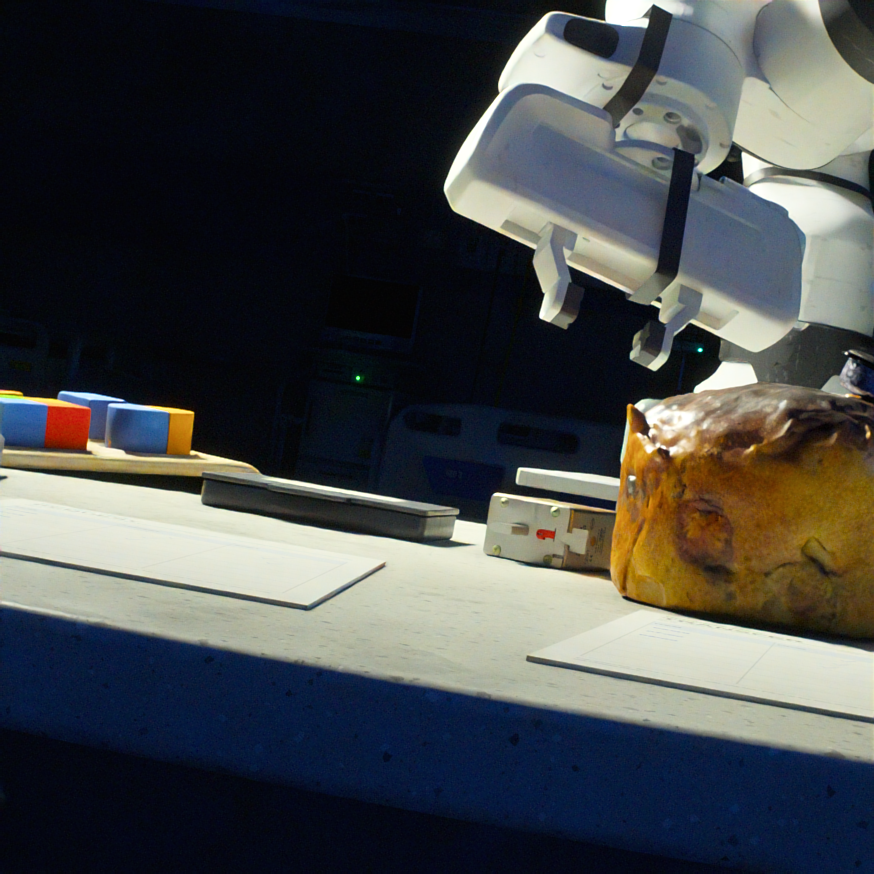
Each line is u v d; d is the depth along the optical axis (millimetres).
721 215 1000
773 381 1370
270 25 8069
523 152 960
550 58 997
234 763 413
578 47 988
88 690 418
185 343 8084
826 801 394
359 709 409
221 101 8091
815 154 1090
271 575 583
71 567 518
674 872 1128
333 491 929
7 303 8206
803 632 714
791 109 1060
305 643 441
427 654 458
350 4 7976
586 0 7357
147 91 8140
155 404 8096
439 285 7933
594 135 980
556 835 404
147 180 8129
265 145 8057
